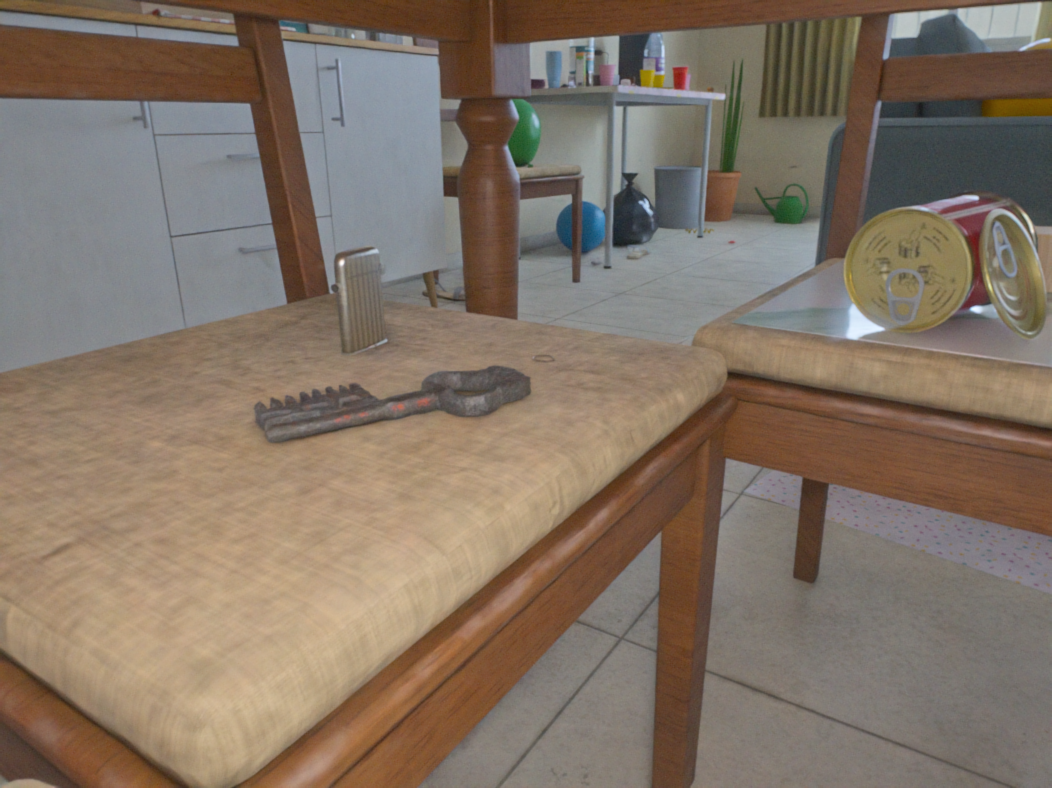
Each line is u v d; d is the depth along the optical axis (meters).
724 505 1.238
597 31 0.681
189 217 1.749
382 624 0.243
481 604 0.294
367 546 0.269
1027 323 0.519
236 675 0.208
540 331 0.548
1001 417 0.461
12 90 0.493
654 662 0.878
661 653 0.584
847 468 0.533
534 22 0.712
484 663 0.323
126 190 1.617
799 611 0.967
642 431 0.398
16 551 0.268
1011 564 1.064
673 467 0.434
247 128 1.835
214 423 0.383
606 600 0.993
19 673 0.259
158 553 0.266
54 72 0.512
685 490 0.507
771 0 0.597
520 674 0.352
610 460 0.369
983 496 0.486
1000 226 0.517
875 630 0.929
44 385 0.443
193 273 1.781
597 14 0.677
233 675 0.208
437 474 0.324
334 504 0.299
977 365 0.467
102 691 0.215
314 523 0.285
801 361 0.519
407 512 0.292
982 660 0.875
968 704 0.810
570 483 0.339
